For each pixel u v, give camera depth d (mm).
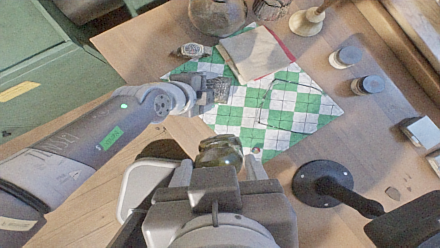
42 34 642
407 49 566
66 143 217
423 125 578
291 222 143
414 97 607
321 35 594
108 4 819
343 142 596
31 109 1046
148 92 304
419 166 607
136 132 282
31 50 640
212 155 261
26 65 608
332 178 560
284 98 583
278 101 582
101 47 563
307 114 586
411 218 328
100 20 1442
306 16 538
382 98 602
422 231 298
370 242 598
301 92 586
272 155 581
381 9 561
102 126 246
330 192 516
